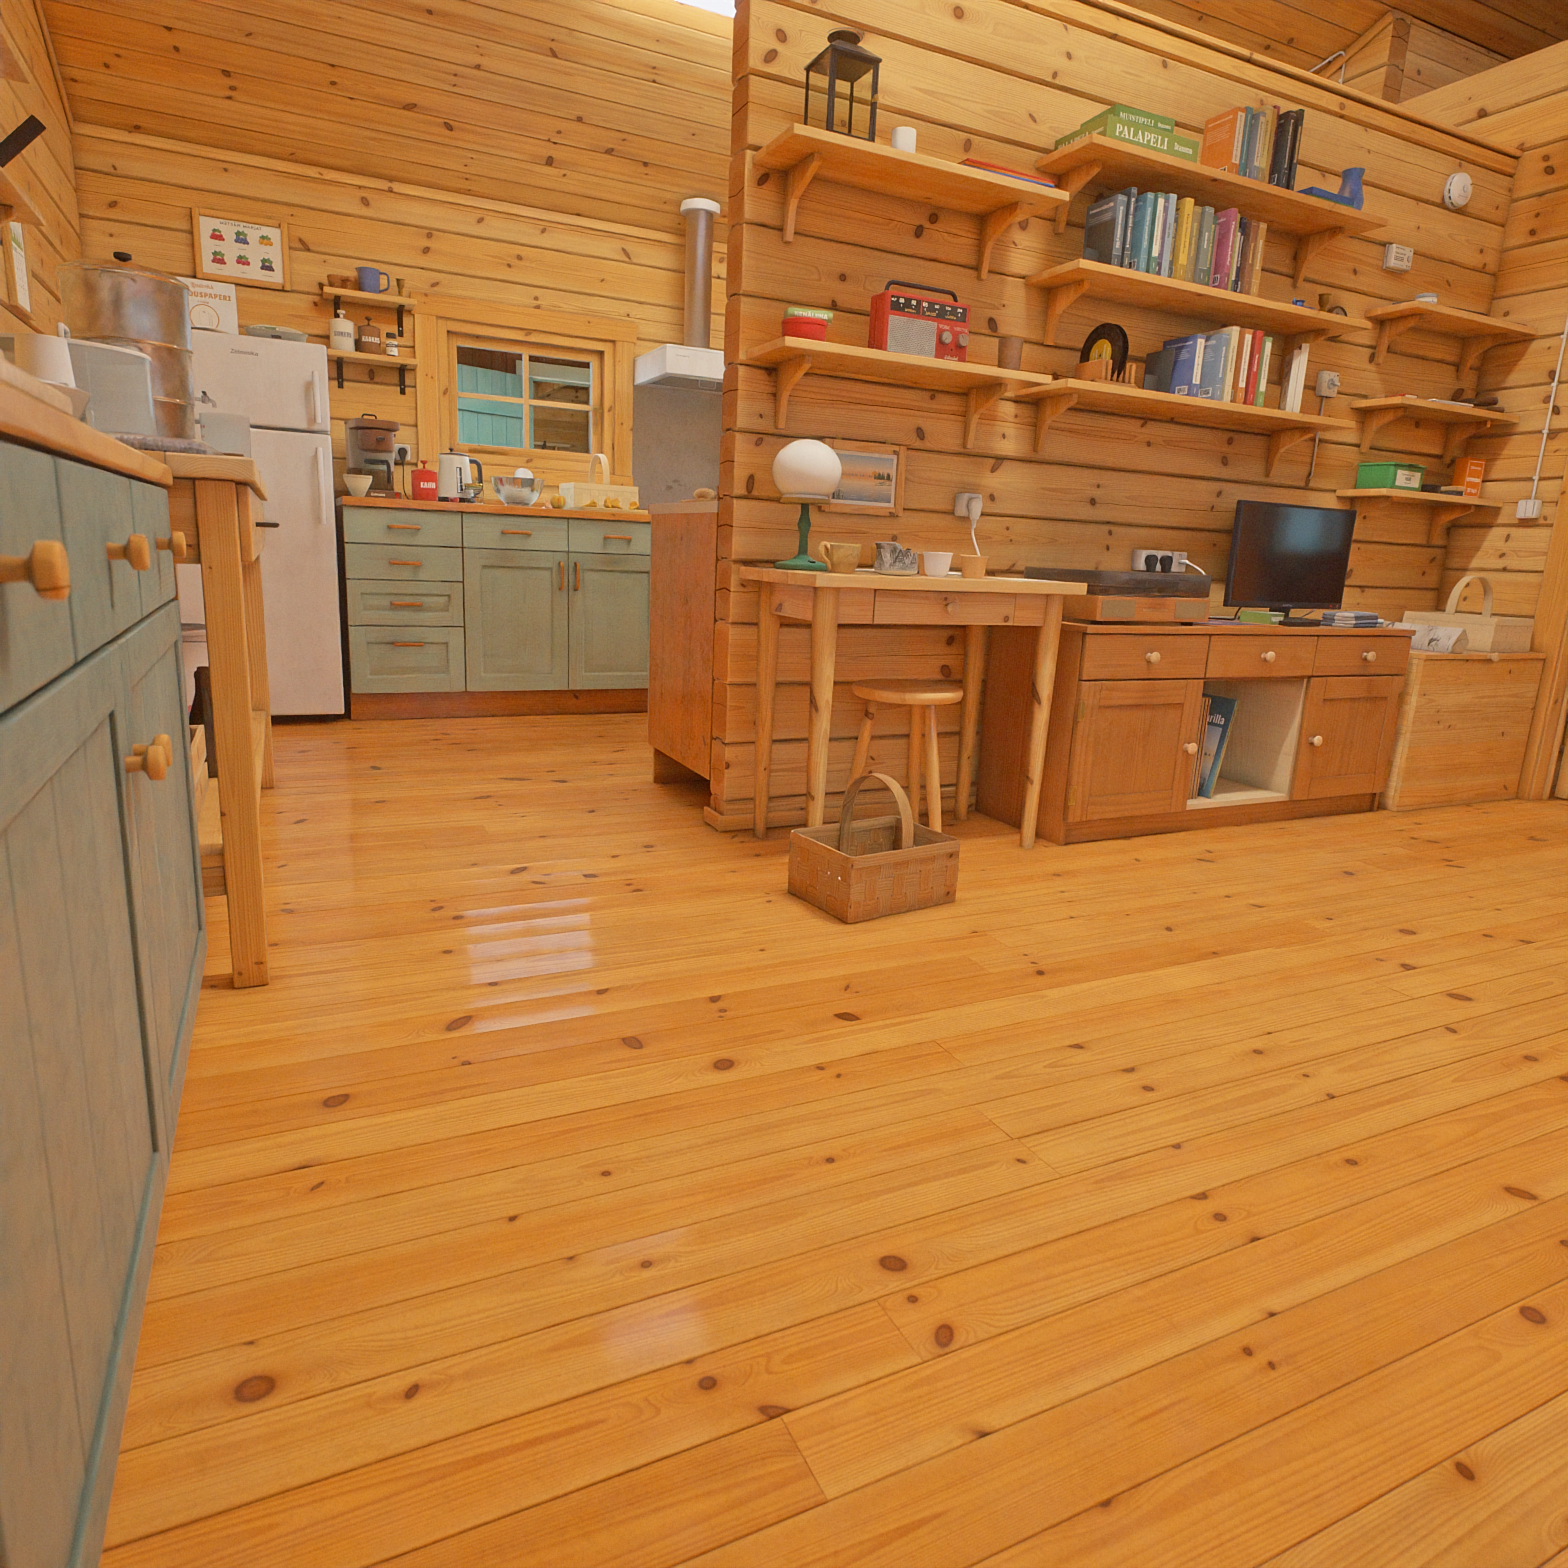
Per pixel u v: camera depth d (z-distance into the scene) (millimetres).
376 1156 1297
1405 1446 938
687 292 4723
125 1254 863
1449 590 3981
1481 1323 1097
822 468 2497
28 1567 526
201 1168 1256
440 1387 952
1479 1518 869
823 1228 1200
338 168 4190
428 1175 1263
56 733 700
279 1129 1344
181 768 1501
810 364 2498
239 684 1642
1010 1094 1521
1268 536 3276
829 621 2381
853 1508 851
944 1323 1061
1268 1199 1297
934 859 2286
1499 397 3781
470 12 3565
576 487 4614
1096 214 2817
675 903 2259
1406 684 3416
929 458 2881
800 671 2848
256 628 2961
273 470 3810
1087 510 3167
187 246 4041
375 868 2394
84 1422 688
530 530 4296
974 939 2130
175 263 4036
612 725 4383
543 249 4620
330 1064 1512
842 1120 1430
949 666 3066
